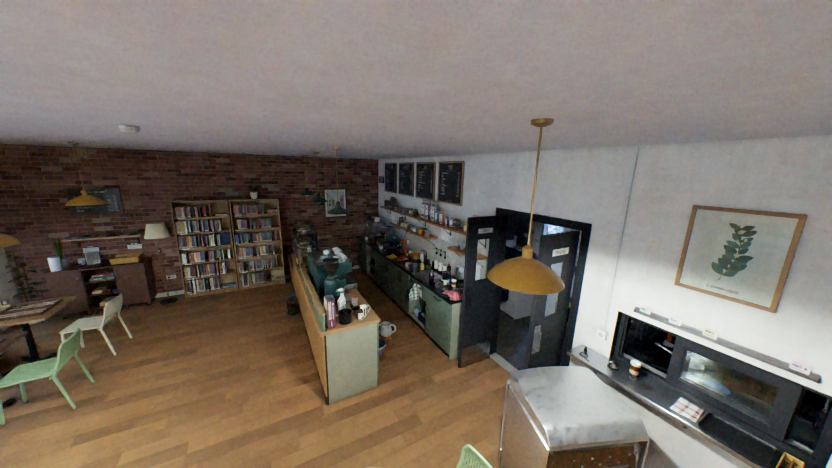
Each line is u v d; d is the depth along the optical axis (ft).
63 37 1.828
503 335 15.194
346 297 12.468
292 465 8.312
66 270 15.296
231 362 12.598
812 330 5.313
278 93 3.095
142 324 15.400
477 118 4.269
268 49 1.938
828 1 1.269
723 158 6.142
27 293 15.699
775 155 5.522
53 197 15.437
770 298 5.704
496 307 13.065
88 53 2.088
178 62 2.227
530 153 10.472
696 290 6.652
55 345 13.467
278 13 1.479
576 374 7.778
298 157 20.844
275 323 15.817
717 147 6.208
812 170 5.167
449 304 12.537
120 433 9.167
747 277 5.954
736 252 6.064
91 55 2.125
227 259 19.137
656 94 2.782
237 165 19.144
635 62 2.007
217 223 18.498
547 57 1.957
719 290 6.342
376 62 2.126
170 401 10.449
